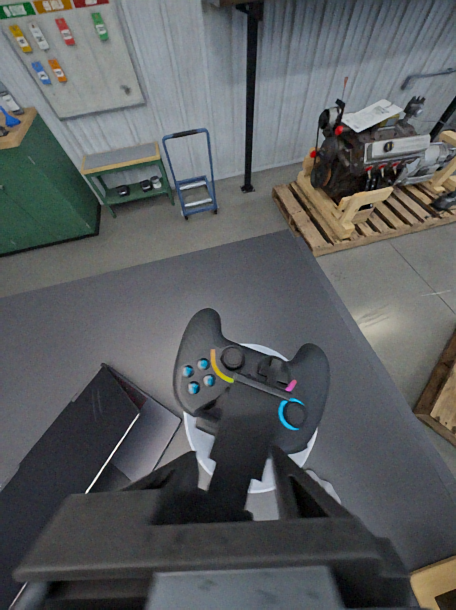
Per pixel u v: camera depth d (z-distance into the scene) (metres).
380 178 1.643
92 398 0.437
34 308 0.648
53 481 0.337
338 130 1.349
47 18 1.284
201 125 1.990
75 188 1.892
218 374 0.165
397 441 0.422
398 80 2.069
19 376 0.543
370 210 1.668
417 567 0.338
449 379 1.137
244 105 1.937
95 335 0.587
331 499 0.073
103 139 1.894
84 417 0.407
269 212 2.128
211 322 0.191
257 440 0.099
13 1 1.210
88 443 0.351
